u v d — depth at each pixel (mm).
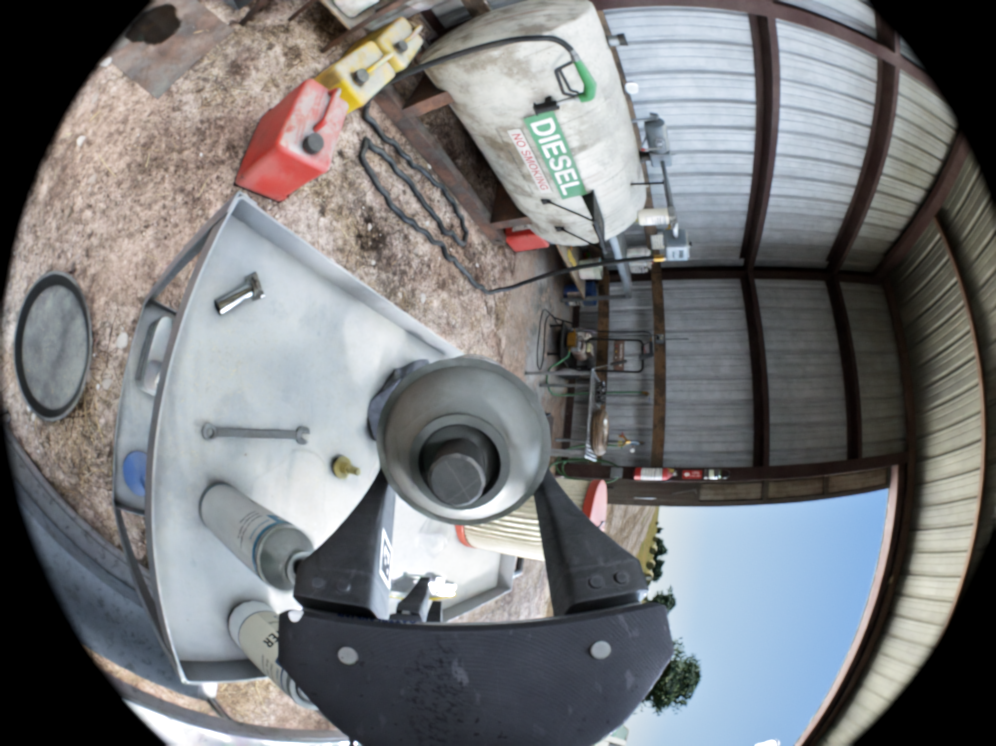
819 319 3484
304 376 433
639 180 2123
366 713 52
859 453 2648
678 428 3960
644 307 4570
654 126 1760
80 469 364
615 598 96
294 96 789
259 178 898
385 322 582
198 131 681
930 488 1654
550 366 3989
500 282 2884
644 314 4530
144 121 434
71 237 300
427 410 118
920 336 2256
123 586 326
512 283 3098
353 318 517
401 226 1792
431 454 117
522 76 1241
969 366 1119
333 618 75
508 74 1231
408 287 1867
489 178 2708
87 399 433
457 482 98
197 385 287
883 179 1748
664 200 3408
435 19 1719
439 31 1834
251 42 701
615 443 3842
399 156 1725
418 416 118
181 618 192
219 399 314
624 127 1694
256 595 310
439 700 59
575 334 3855
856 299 3251
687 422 3908
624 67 2012
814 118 1701
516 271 3175
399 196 1758
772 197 2851
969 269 926
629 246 4354
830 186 2322
